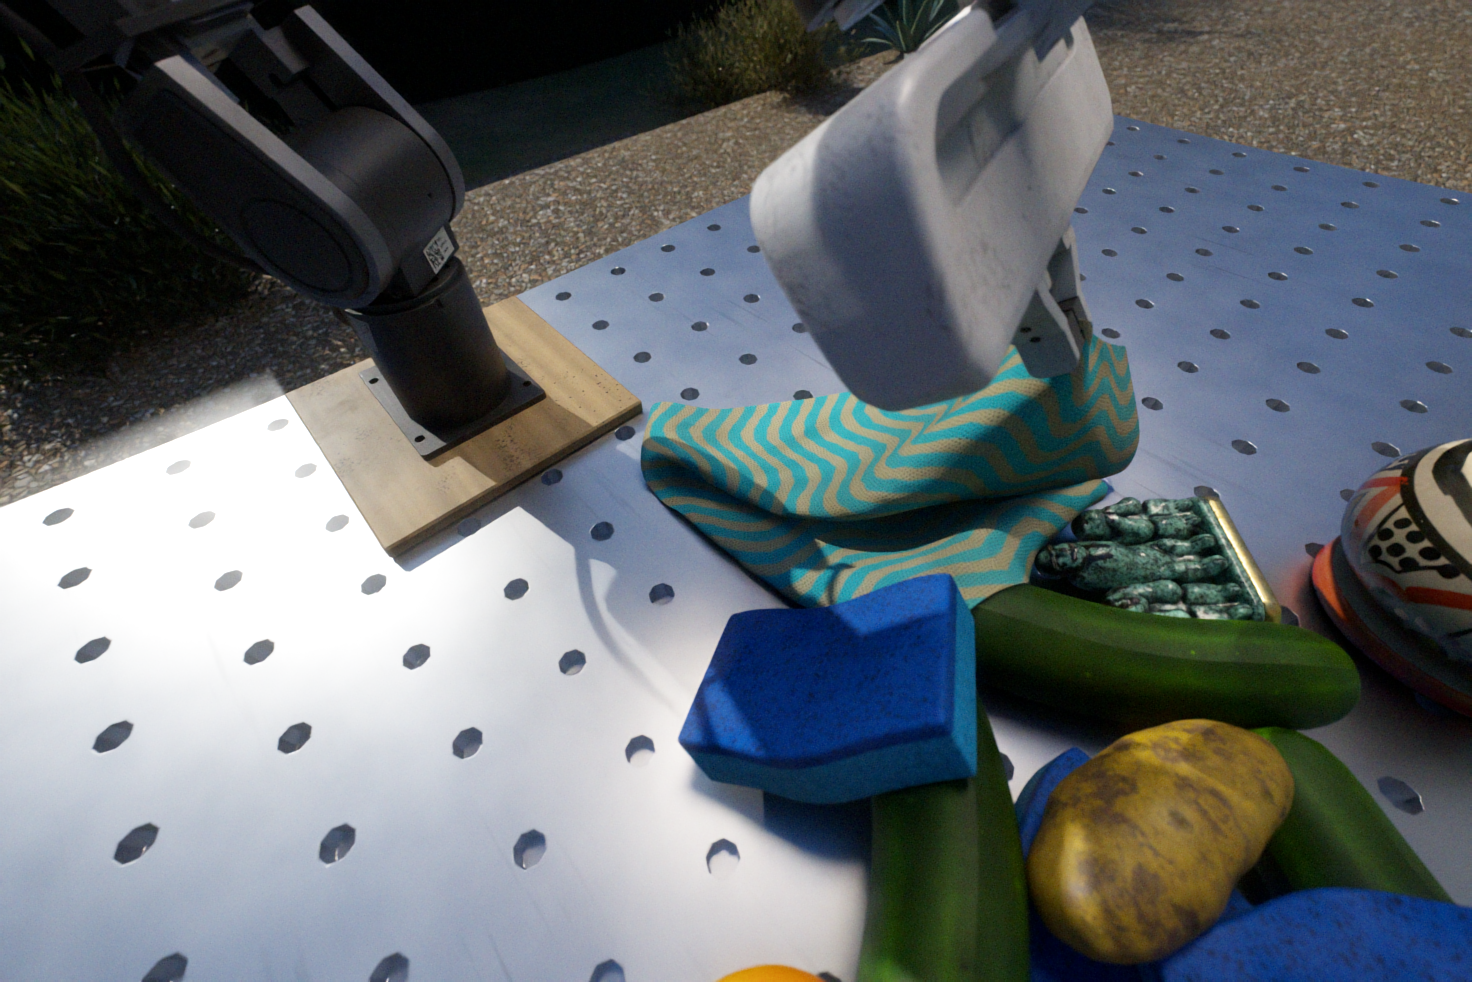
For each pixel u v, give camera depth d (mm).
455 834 225
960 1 210
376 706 256
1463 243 482
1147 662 220
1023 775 237
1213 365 396
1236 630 227
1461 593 221
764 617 245
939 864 159
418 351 303
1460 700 245
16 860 225
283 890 216
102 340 1664
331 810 231
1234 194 546
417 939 206
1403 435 353
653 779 237
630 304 448
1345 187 547
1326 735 247
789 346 413
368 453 339
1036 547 271
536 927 207
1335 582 275
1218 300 443
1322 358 398
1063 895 161
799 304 156
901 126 122
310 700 259
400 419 350
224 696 260
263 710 256
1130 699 222
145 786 239
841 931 206
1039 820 204
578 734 248
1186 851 162
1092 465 296
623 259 489
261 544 311
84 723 255
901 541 298
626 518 320
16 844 228
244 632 279
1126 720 230
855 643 205
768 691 208
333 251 246
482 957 203
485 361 335
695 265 482
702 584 294
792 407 371
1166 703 220
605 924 208
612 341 419
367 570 300
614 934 206
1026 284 168
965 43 136
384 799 233
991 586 239
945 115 141
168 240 1578
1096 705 227
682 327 429
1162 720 225
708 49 3181
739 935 205
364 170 249
